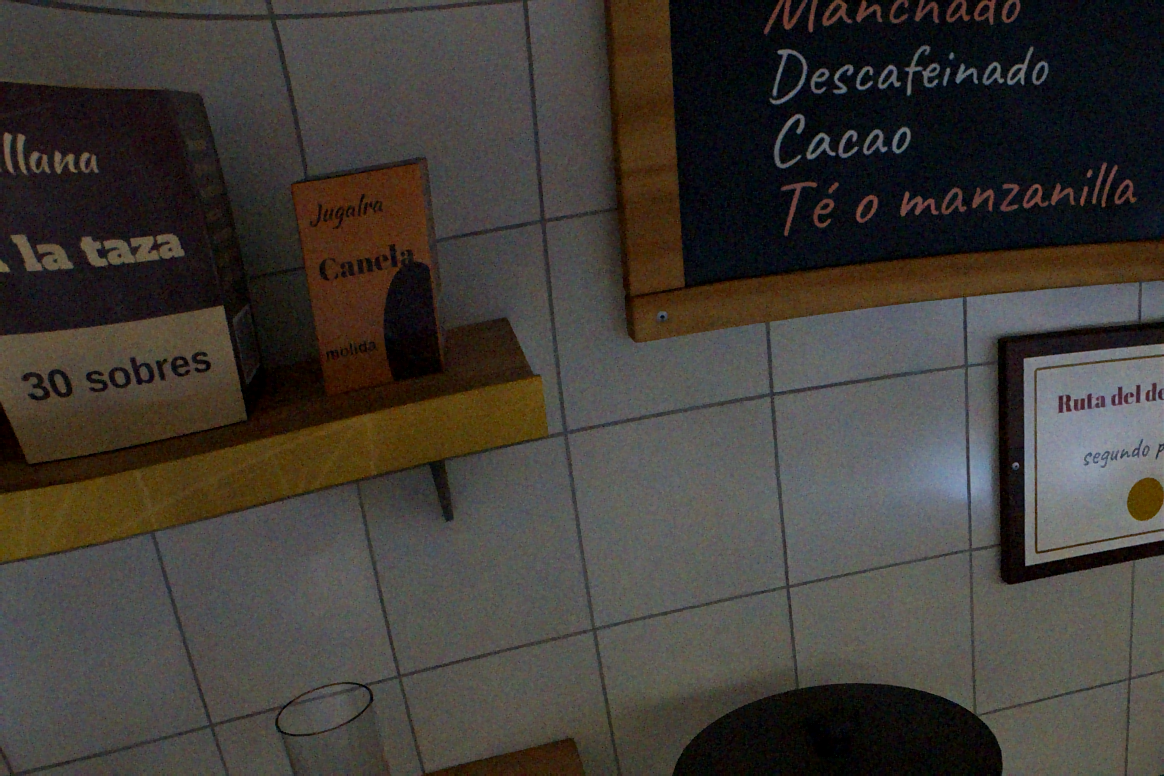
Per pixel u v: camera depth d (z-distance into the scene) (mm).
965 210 851
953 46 785
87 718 741
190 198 520
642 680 937
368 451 549
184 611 745
